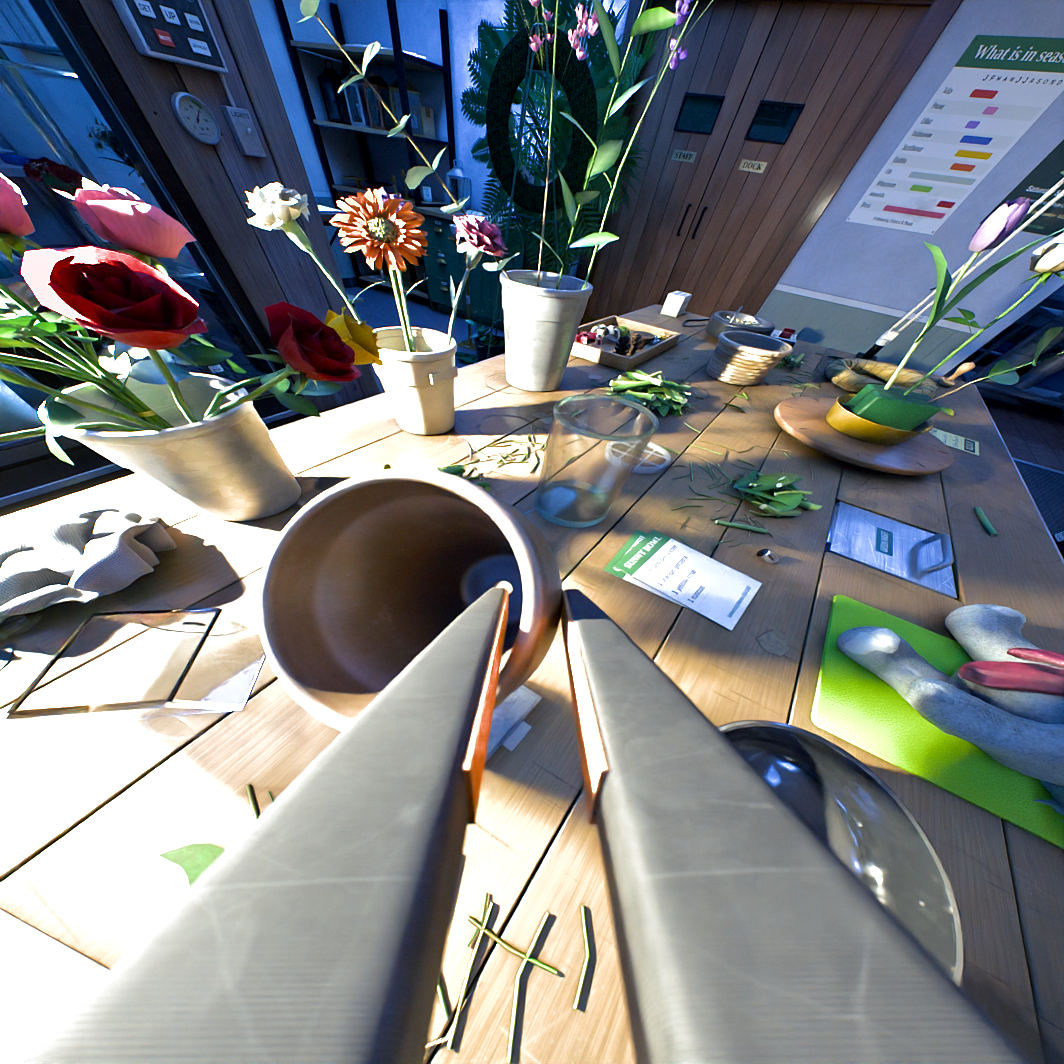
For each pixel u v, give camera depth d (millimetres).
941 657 361
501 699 91
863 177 1981
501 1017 180
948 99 1695
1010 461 718
